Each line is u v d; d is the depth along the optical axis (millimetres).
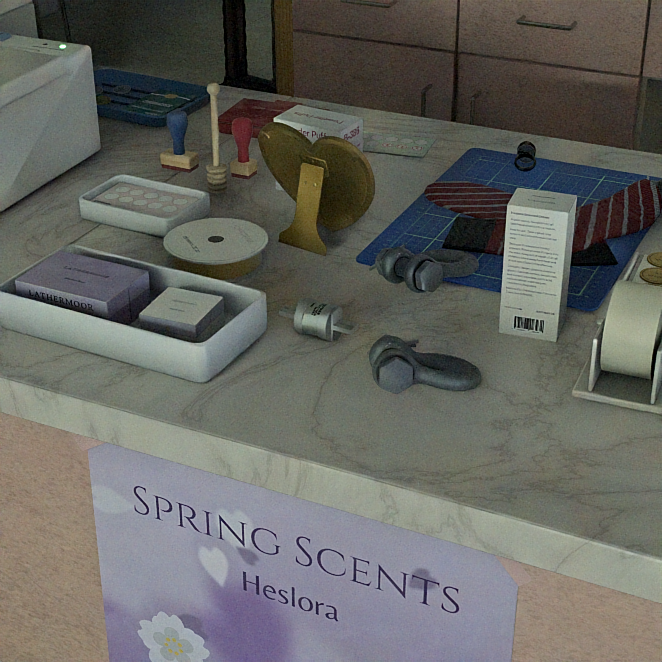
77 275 1054
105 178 1330
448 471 883
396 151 1386
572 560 832
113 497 1056
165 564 1065
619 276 1134
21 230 1221
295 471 903
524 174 1327
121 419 956
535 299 1023
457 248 1173
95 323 1001
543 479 875
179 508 1028
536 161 1357
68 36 4403
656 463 890
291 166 1184
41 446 1070
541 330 1034
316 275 1138
